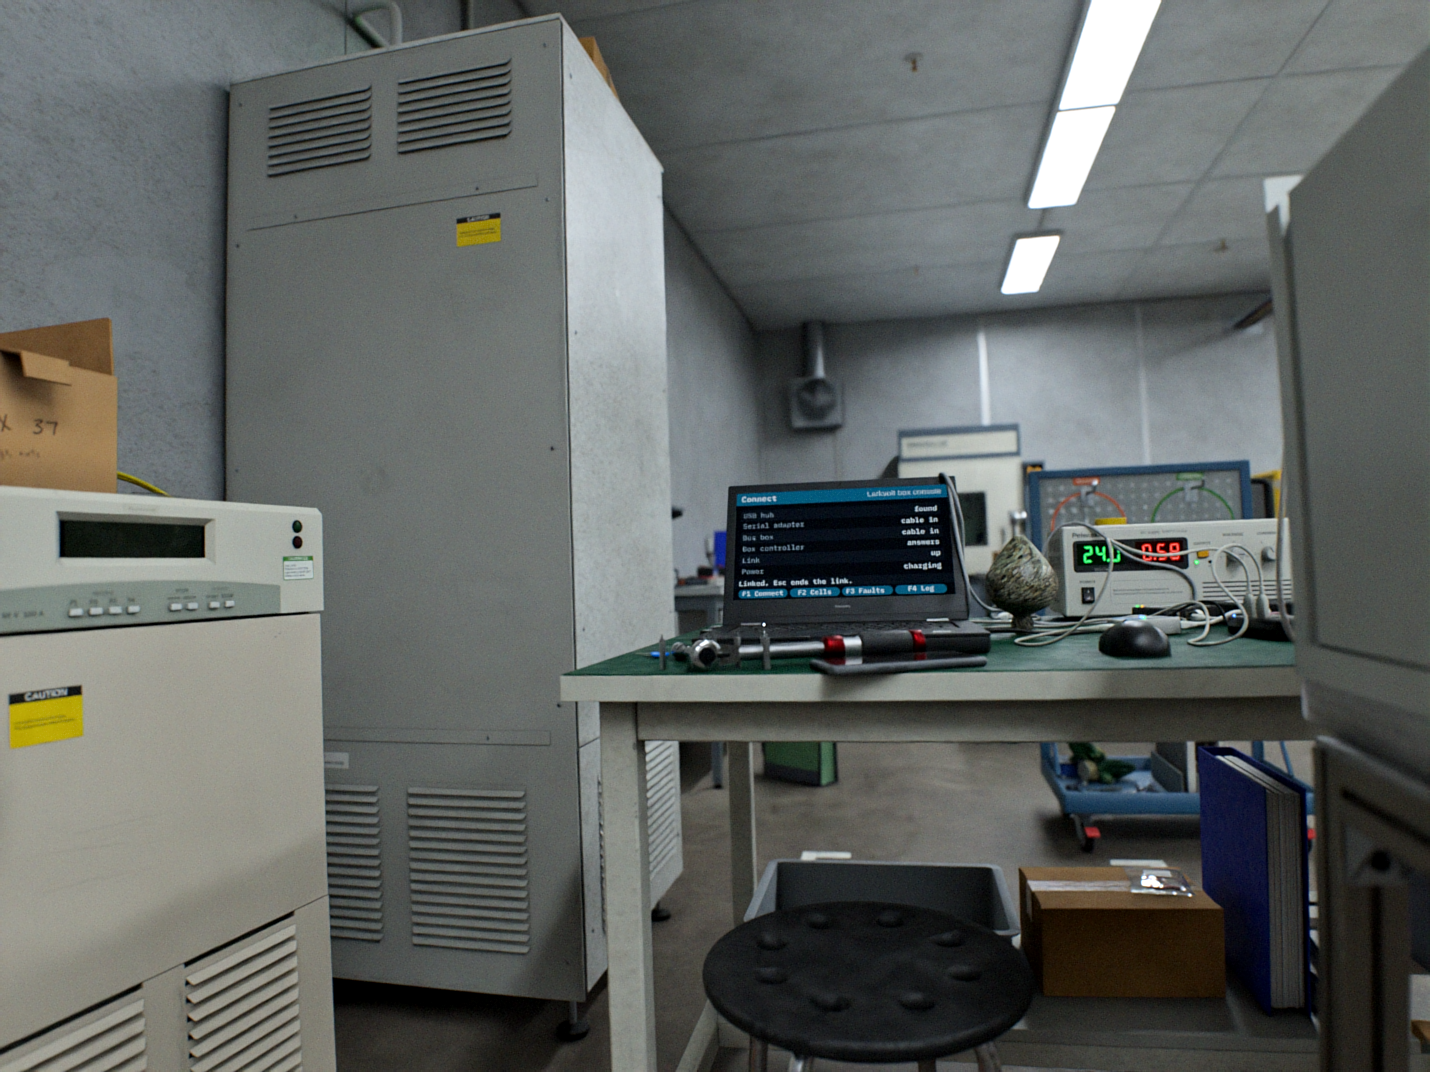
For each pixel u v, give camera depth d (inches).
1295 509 24.80
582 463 65.07
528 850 62.20
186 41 66.72
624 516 73.99
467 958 62.99
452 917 63.31
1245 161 187.24
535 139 63.88
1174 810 96.20
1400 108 17.93
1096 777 109.25
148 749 35.53
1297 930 46.38
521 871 62.10
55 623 32.03
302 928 42.76
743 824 62.37
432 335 65.19
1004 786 129.35
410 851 64.21
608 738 36.76
